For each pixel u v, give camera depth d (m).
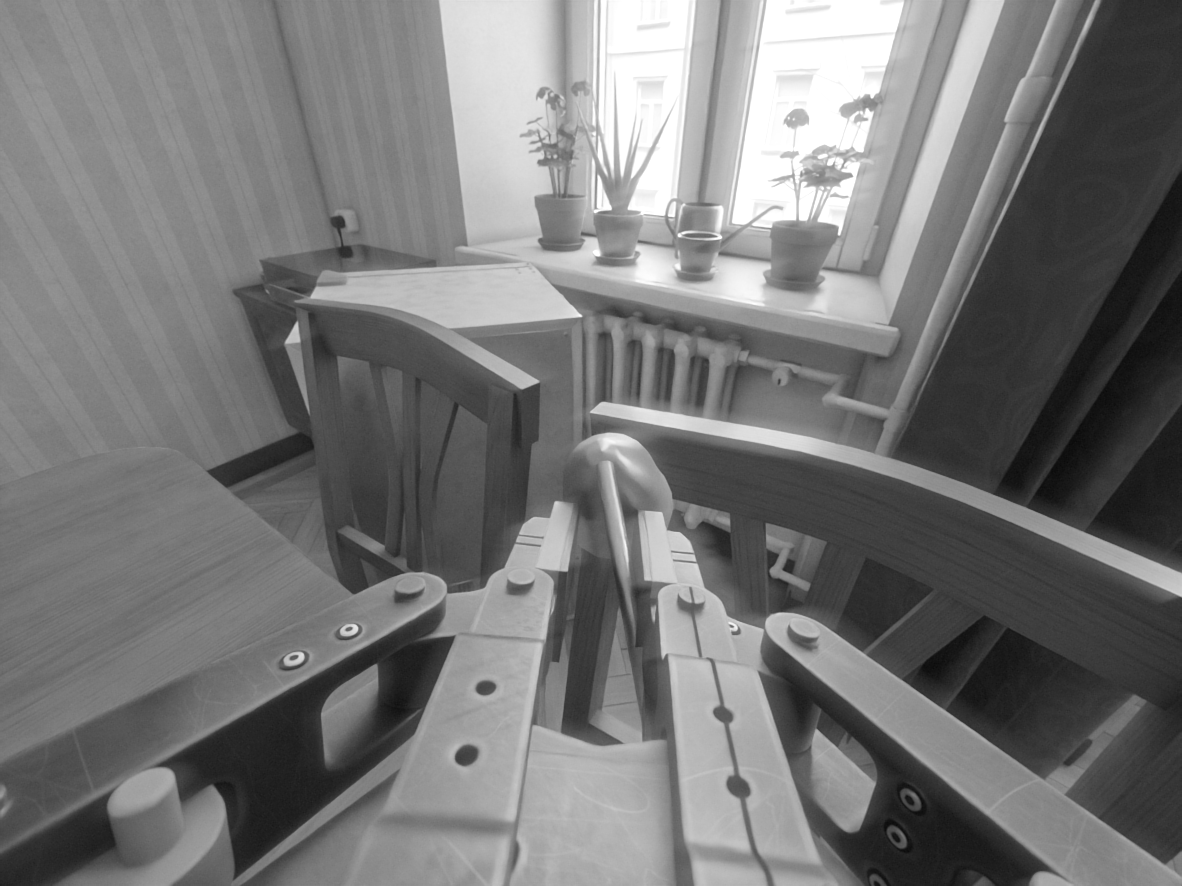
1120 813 0.272
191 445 1.669
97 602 0.459
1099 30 0.533
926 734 0.064
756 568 0.385
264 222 1.629
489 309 0.896
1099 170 0.564
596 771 0.056
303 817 0.068
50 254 1.267
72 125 1.226
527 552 0.109
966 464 0.761
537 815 0.050
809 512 0.345
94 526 0.546
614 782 0.054
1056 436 0.634
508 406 0.449
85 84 1.222
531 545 0.113
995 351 0.697
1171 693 0.257
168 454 0.667
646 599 0.096
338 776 0.072
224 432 1.740
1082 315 0.569
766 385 1.225
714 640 0.078
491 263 1.354
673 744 0.055
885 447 0.935
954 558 0.301
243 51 1.445
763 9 1.116
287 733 0.063
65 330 1.334
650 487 0.130
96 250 1.332
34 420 1.342
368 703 0.083
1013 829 0.053
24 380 1.303
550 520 0.116
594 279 1.175
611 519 0.109
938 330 0.805
